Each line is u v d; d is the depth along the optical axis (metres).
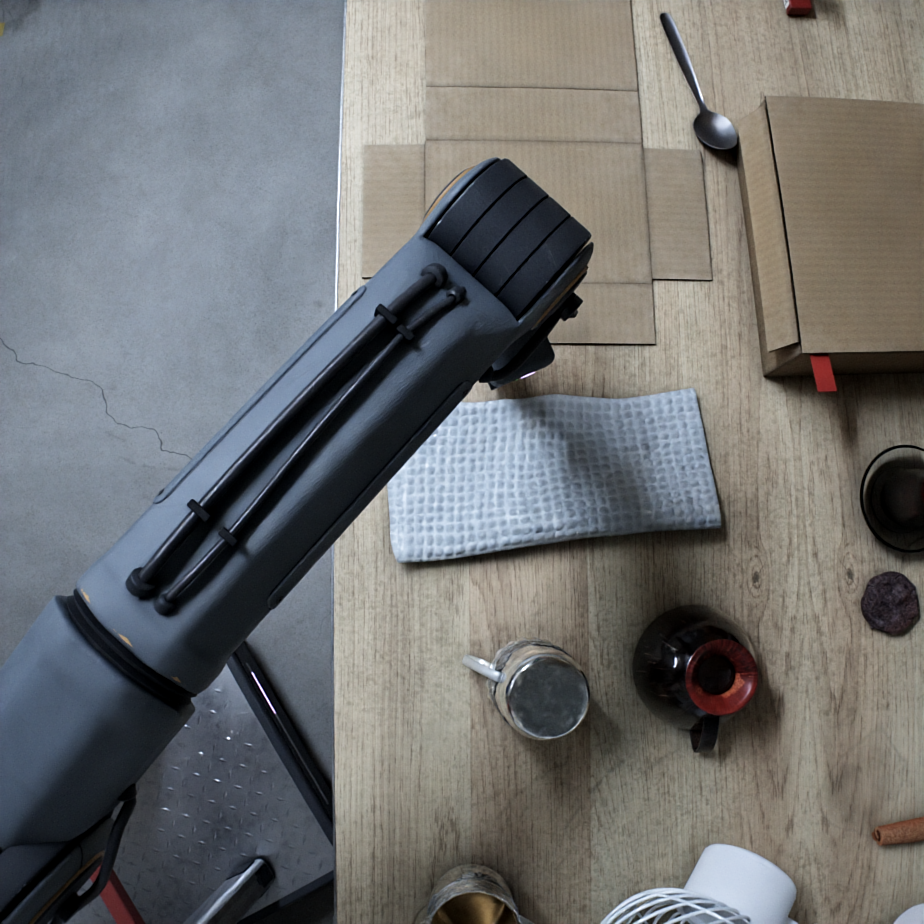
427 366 0.381
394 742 0.702
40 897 0.340
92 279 1.681
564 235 0.405
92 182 1.712
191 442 1.638
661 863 0.691
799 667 0.718
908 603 0.717
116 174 1.715
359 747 0.700
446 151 0.775
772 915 0.596
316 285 1.689
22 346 1.657
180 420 1.644
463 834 0.692
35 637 0.345
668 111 0.791
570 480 0.718
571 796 0.698
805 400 0.753
